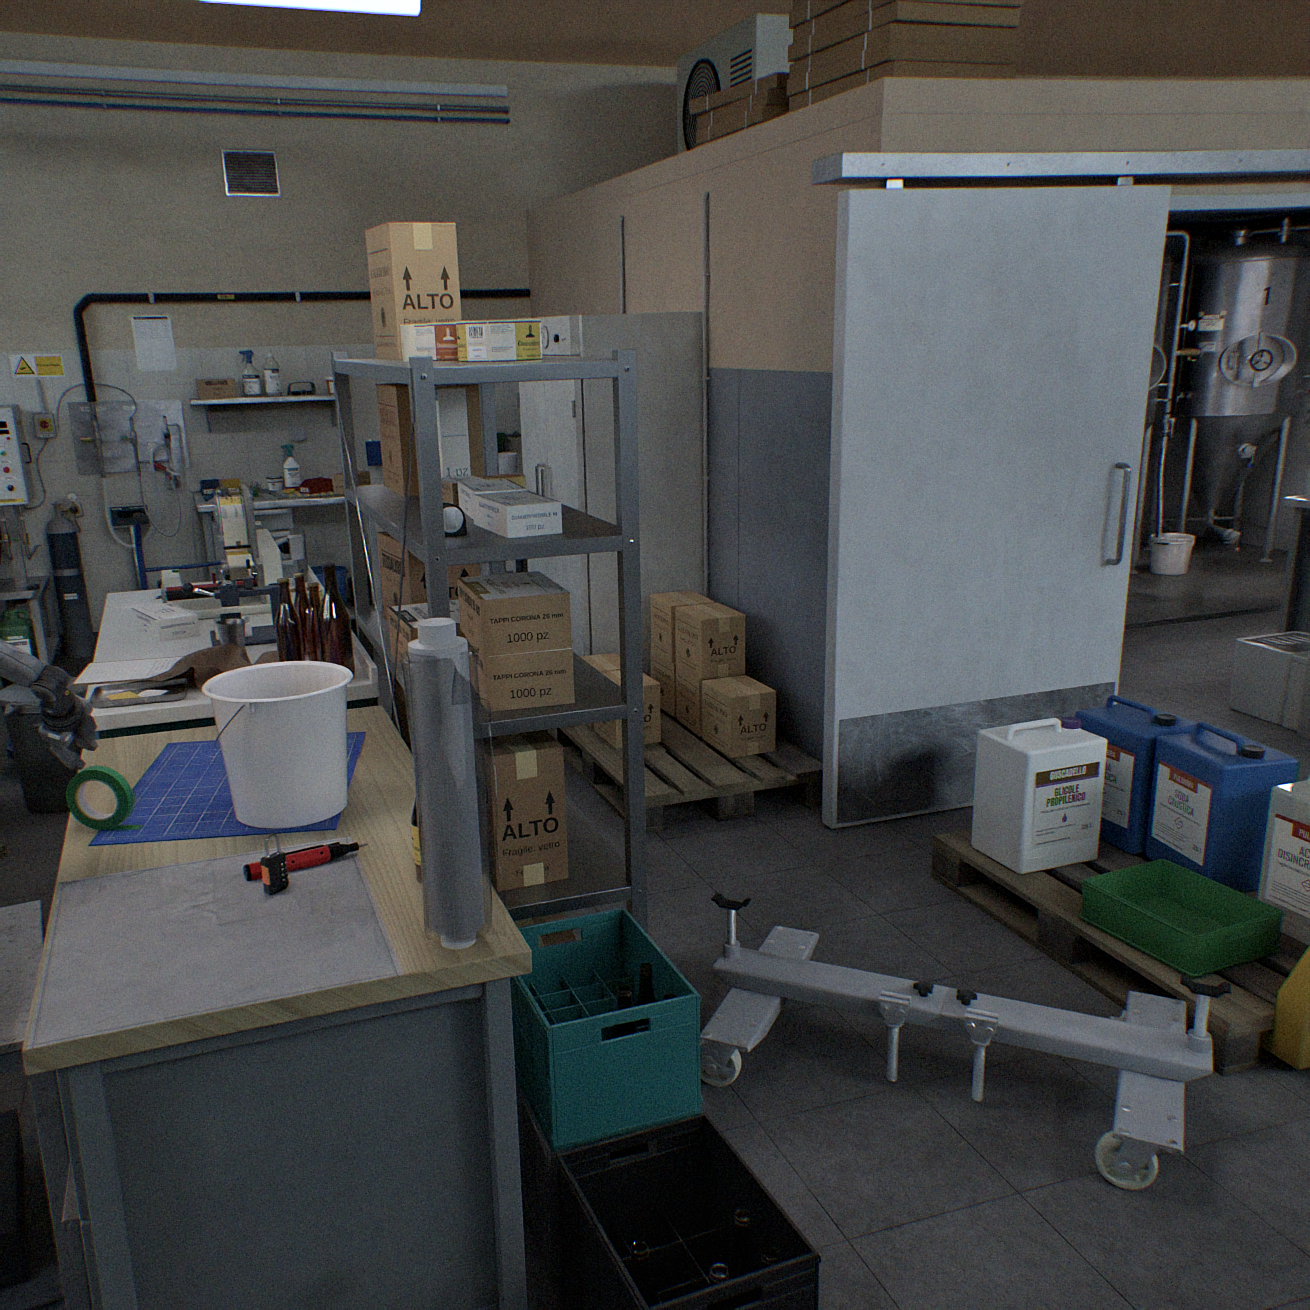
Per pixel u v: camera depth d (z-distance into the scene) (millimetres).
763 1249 2151
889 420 4070
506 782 2677
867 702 4334
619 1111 2328
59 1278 2148
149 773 2683
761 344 4838
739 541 5245
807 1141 2771
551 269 7263
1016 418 4225
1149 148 4226
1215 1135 2770
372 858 2212
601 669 5171
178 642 3640
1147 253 4219
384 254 3085
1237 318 8357
